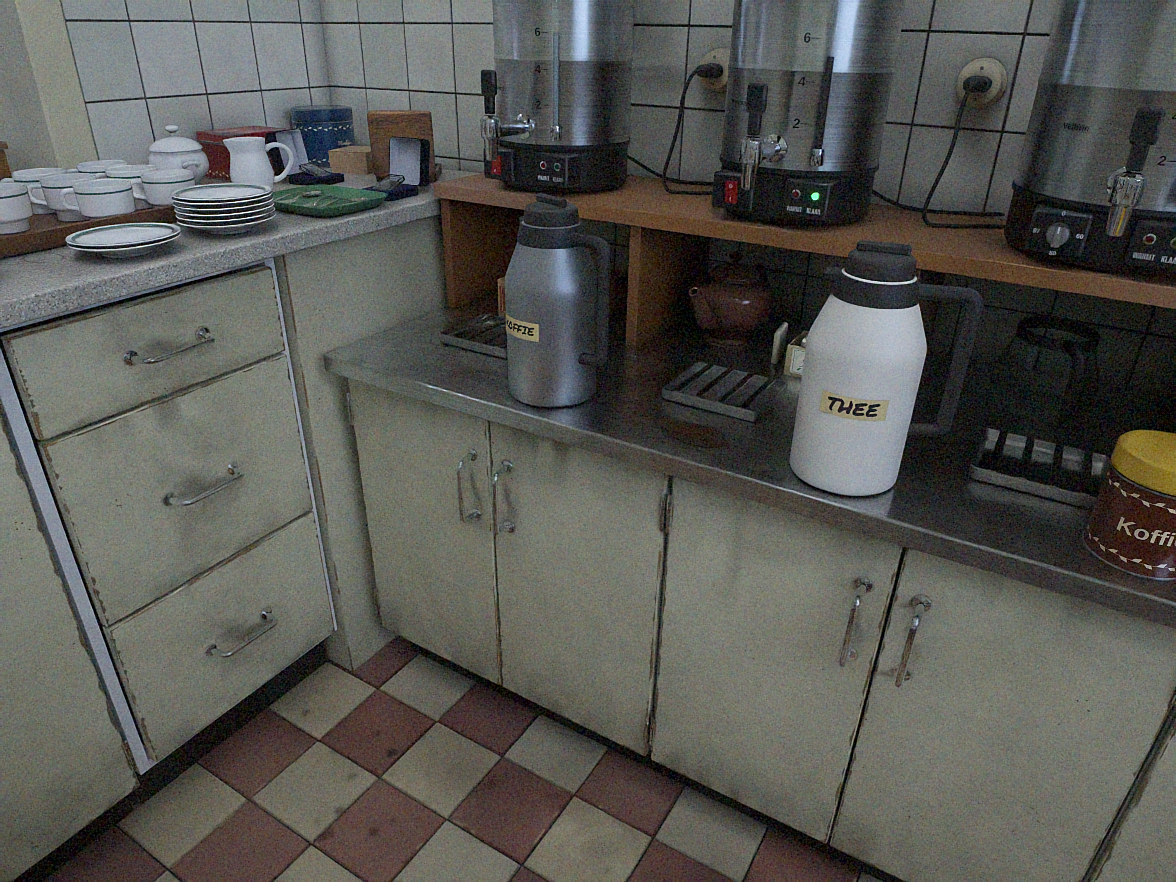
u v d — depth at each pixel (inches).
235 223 44.59
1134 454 29.70
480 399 44.44
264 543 51.84
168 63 58.87
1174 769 32.87
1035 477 37.33
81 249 38.90
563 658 51.32
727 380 47.17
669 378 47.59
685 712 47.30
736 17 41.97
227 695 52.39
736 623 42.45
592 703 51.59
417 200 55.14
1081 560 31.56
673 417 42.77
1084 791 35.50
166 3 57.55
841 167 42.07
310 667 62.72
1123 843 35.48
